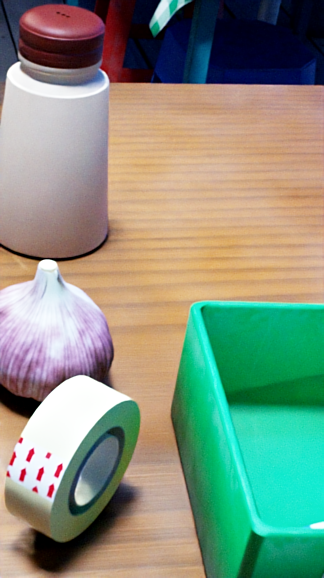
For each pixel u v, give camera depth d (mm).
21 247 493
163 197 554
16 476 327
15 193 480
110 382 426
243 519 301
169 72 1834
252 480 382
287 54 1796
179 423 393
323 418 413
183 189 563
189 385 377
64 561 349
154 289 483
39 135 459
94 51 446
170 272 496
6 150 474
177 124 627
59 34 435
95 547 355
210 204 552
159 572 349
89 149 467
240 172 584
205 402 351
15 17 3084
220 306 380
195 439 366
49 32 435
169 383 429
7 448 390
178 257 507
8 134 469
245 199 559
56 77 447
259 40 1838
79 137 461
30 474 324
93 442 329
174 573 349
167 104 649
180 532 364
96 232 499
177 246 515
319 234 536
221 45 1804
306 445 399
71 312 394
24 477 326
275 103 663
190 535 363
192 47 1564
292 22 3177
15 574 343
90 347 393
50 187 472
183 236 523
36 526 337
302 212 553
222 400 336
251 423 407
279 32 1878
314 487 381
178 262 504
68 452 319
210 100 659
